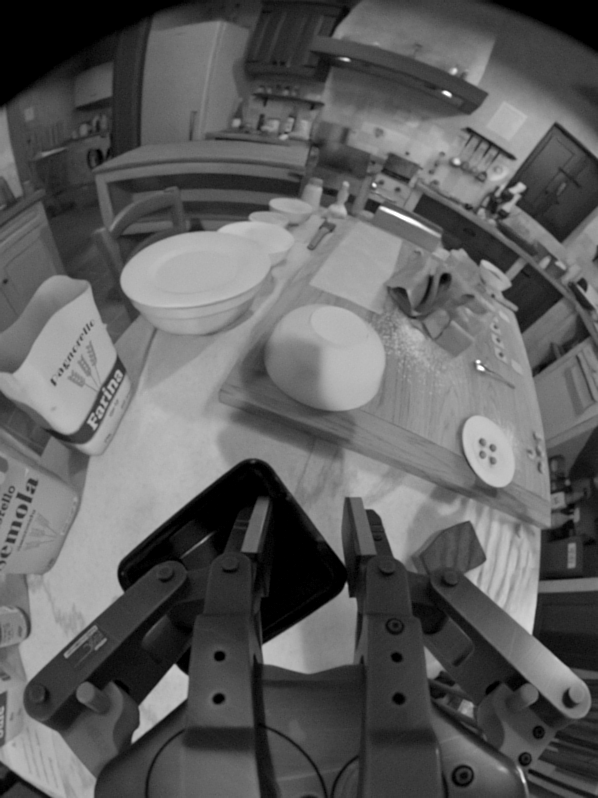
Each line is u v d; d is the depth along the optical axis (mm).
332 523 316
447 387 420
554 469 1579
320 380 298
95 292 1158
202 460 292
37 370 118
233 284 266
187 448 290
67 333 137
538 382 1819
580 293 1362
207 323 278
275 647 254
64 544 208
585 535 1231
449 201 1158
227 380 305
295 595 110
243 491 115
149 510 256
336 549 308
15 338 115
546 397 1705
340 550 309
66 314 128
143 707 183
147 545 93
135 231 795
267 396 314
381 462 360
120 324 1161
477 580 354
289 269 442
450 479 360
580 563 1158
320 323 292
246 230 393
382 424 352
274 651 252
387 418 358
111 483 248
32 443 833
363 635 58
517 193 1040
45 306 135
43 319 141
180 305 229
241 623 51
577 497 1622
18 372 104
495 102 521
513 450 430
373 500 341
